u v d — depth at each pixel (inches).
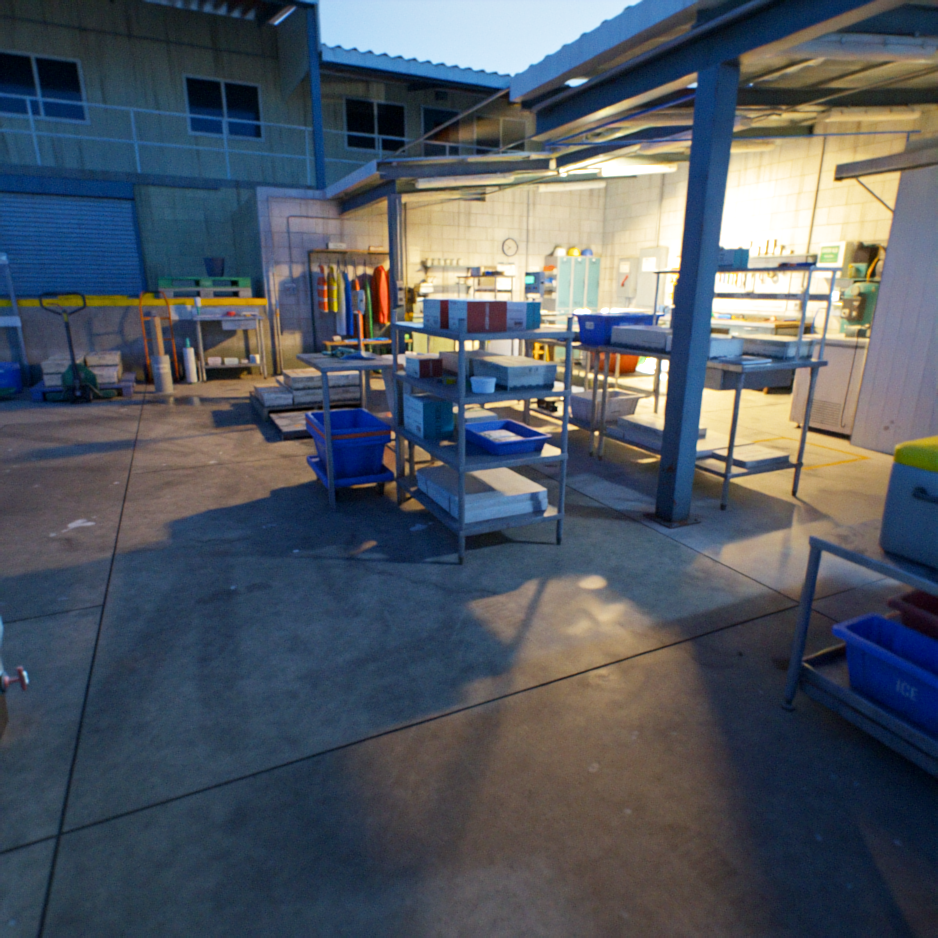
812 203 296.48
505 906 52.68
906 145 181.45
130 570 114.06
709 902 53.12
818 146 290.55
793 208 305.63
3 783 65.34
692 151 119.33
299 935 50.24
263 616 98.50
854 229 280.01
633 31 120.89
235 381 336.90
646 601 103.85
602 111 143.13
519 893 53.81
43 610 99.95
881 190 267.67
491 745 71.13
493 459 116.00
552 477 170.90
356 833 59.61
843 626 73.17
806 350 146.97
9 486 160.82
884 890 54.26
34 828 59.97
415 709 77.09
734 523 138.35
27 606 101.16
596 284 426.95
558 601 103.70
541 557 120.47
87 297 318.88
